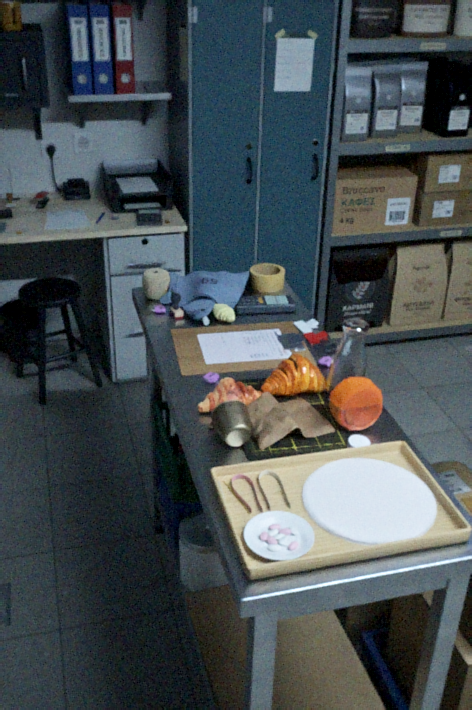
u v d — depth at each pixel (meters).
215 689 1.758
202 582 2.040
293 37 2.889
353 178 3.279
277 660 1.831
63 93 3.202
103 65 2.922
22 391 3.313
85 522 2.592
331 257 3.482
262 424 1.516
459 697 1.591
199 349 1.843
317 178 3.190
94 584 2.349
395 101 3.195
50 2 3.028
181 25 2.876
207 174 3.060
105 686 2.034
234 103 2.952
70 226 2.990
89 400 3.261
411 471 1.437
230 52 2.857
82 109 3.203
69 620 2.225
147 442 3.004
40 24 3.056
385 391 3.379
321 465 1.447
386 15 2.989
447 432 3.110
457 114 3.238
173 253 3.104
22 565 2.412
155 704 1.990
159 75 3.266
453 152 3.392
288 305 2.027
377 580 1.216
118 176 3.371
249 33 2.842
